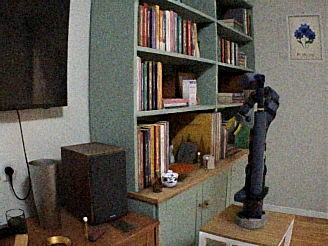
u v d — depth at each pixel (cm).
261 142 117.1
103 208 110.1
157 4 146.6
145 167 133.0
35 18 104.5
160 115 188.6
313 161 227.7
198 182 147.5
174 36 149.0
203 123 177.6
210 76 189.3
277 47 238.9
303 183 234.0
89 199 106.9
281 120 243.3
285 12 229.9
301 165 234.6
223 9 258.3
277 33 237.2
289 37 230.6
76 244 92.7
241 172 205.3
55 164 101.6
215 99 188.6
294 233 202.8
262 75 116.0
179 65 201.3
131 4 120.2
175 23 149.1
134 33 120.8
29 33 103.3
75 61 133.5
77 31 132.6
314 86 222.6
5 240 87.3
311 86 224.2
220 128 186.3
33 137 117.1
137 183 128.4
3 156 104.9
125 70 125.0
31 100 107.4
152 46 134.1
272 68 243.9
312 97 224.6
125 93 126.0
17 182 110.5
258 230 124.6
